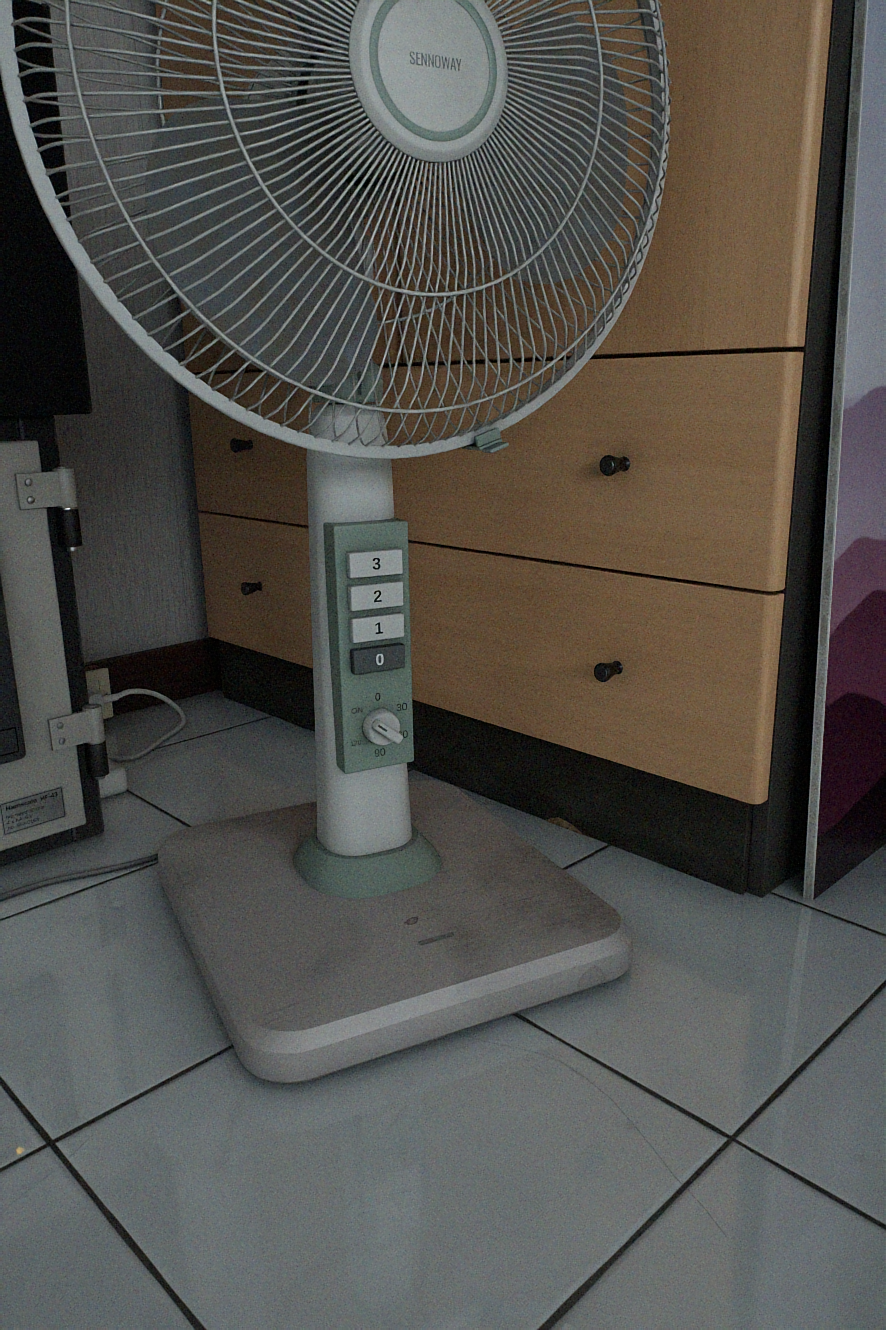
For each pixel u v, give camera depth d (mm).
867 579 859
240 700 1463
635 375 850
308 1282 511
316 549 773
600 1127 616
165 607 1457
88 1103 643
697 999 744
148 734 1339
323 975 700
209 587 1438
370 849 827
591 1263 520
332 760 809
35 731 943
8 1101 645
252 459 1292
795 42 700
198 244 596
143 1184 576
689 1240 534
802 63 699
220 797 1127
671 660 883
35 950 821
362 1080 661
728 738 857
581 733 977
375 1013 670
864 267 764
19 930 852
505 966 717
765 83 721
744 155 743
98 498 1353
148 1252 530
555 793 1037
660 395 836
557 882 831
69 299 872
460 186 597
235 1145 605
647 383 843
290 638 1313
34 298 852
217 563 1408
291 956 724
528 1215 551
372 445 685
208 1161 593
